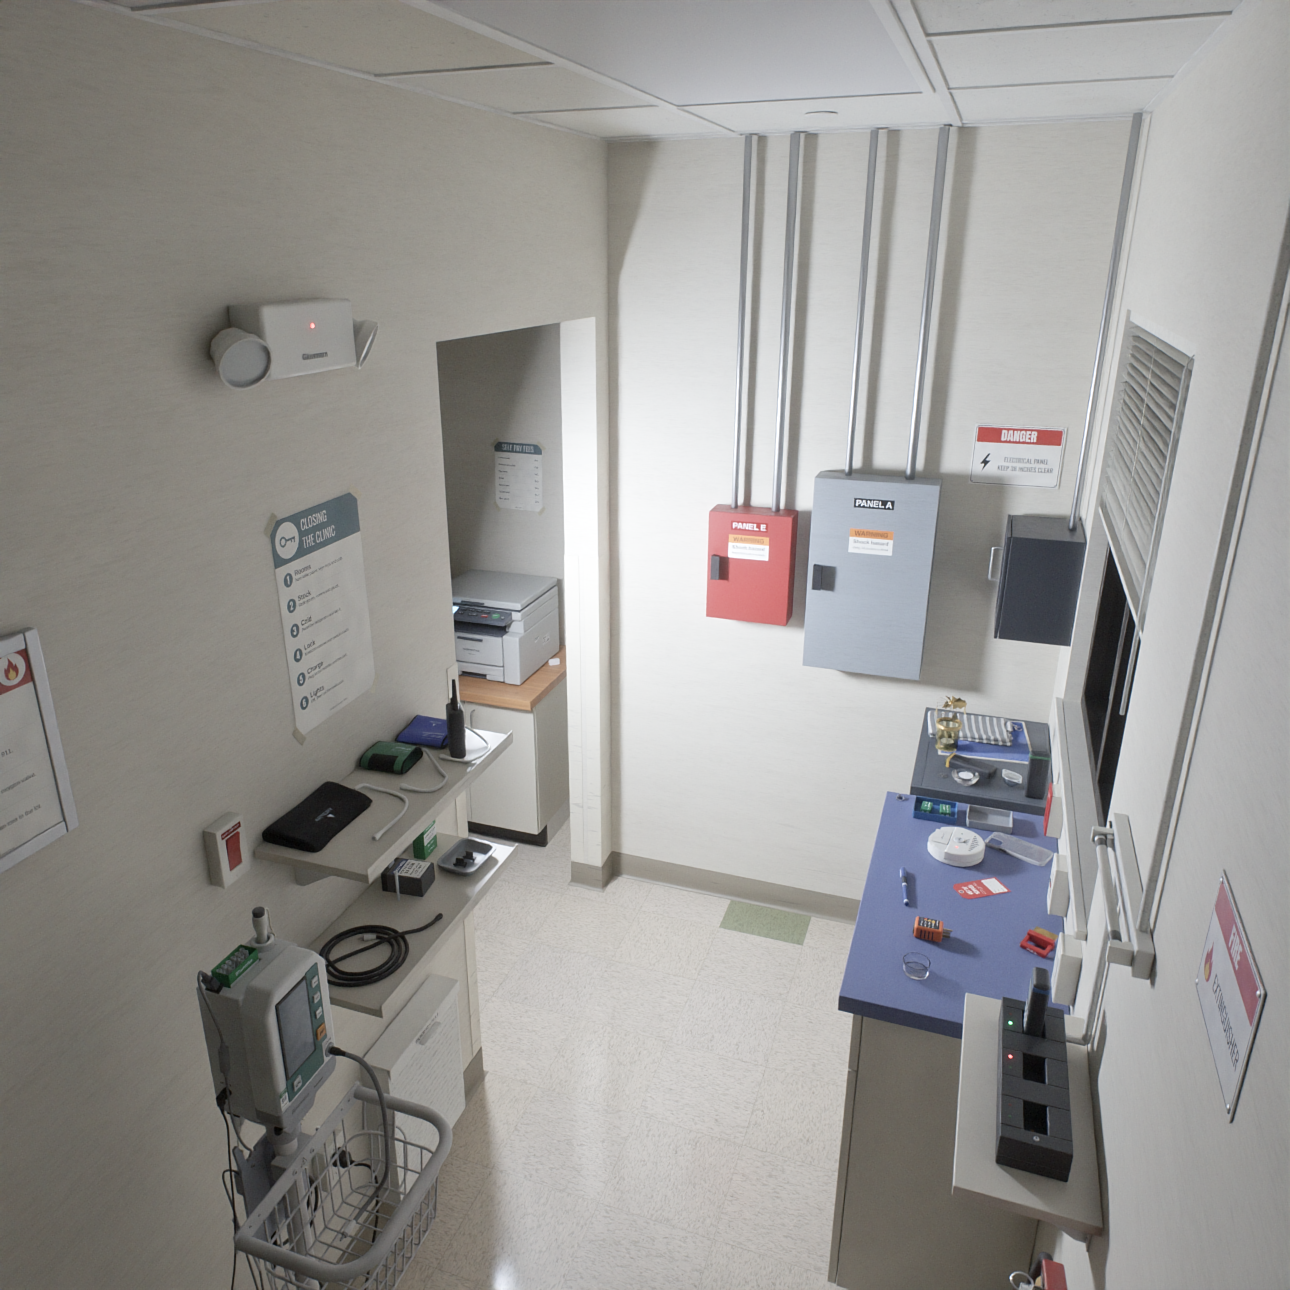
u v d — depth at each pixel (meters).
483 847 2.439
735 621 3.489
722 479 3.339
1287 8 1.236
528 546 4.333
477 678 4.085
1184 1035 1.122
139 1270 1.750
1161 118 2.300
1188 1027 1.109
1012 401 2.958
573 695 3.672
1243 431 1.122
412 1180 2.522
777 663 3.486
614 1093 2.972
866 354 3.055
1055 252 2.797
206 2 1.365
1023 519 2.985
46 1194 1.539
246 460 1.764
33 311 1.345
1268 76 1.293
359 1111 2.390
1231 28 1.558
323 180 1.871
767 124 2.742
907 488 3.036
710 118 2.612
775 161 2.966
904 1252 2.208
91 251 1.418
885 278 2.968
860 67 1.860
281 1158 1.573
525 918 3.757
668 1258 2.483
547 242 2.797
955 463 3.070
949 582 3.193
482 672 4.037
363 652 2.176
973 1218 2.114
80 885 1.531
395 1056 2.373
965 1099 1.629
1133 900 1.416
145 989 1.685
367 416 2.090
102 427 1.471
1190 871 1.185
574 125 2.736
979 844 2.483
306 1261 1.419
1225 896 1.021
